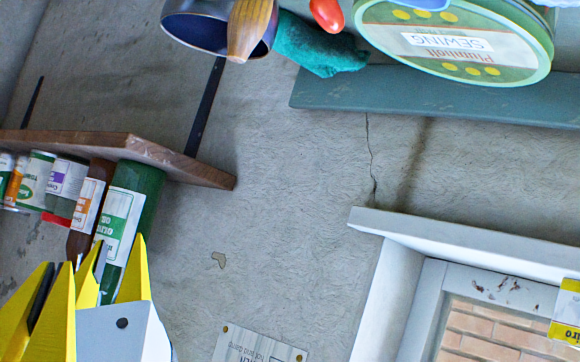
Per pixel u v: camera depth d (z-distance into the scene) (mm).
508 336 2379
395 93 790
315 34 729
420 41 543
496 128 719
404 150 797
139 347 315
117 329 326
